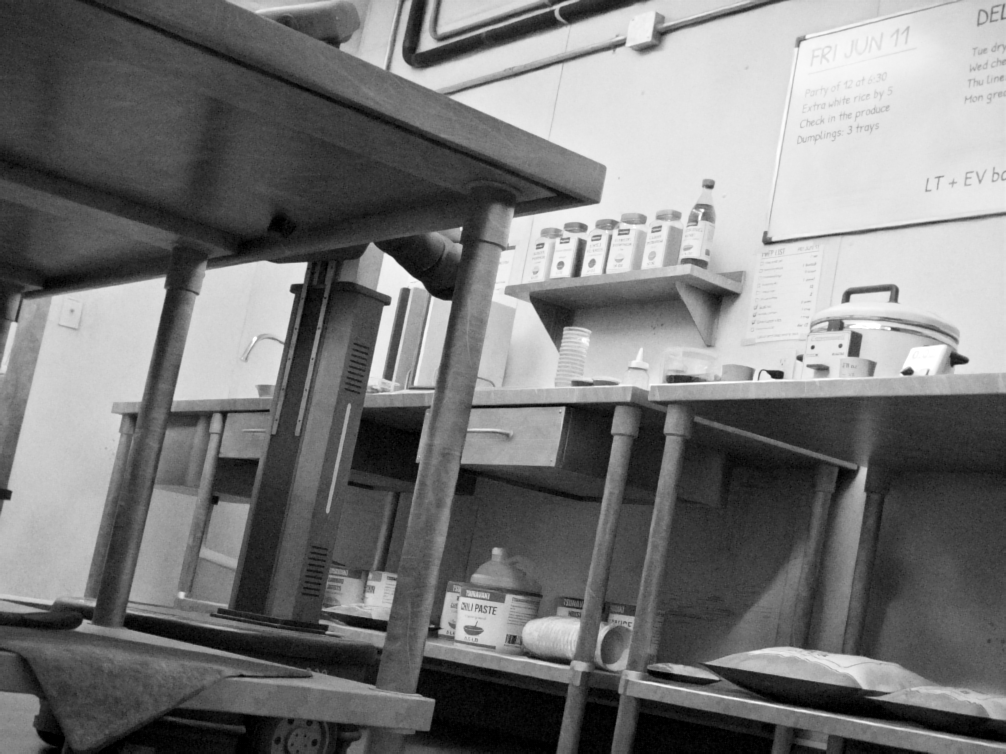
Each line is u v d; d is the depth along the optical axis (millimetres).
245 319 5464
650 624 2909
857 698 2728
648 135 4364
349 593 4396
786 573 3605
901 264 3561
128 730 1254
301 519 2524
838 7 3910
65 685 1227
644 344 4171
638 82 4454
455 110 1418
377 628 3951
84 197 1921
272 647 2253
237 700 1346
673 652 3823
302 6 2497
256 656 2254
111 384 5138
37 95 1573
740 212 4007
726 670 2833
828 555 3525
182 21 1237
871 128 3716
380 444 4043
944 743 2350
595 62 4634
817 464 3501
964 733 2545
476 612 3542
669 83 4347
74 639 1440
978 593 3203
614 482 3060
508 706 4236
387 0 5690
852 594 3351
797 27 4007
